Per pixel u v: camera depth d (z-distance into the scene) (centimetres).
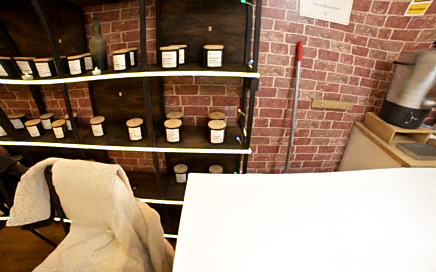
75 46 87.8
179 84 103.5
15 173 80.0
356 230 41.7
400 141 91.1
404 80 79.5
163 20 85.6
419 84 75.3
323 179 60.9
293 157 126.7
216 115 103.4
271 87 105.1
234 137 102.3
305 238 41.4
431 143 87.6
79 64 76.1
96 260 67.4
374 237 39.4
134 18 85.9
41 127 94.4
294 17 87.4
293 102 102.9
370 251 36.4
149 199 107.0
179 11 83.9
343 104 107.9
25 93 100.7
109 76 74.0
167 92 105.3
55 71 80.0
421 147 81.2
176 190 115.1
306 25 89.1
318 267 34.3
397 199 50.2
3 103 103.5
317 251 37.8
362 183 58.0
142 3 62.0
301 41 93.2
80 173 64.6
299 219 46.9
